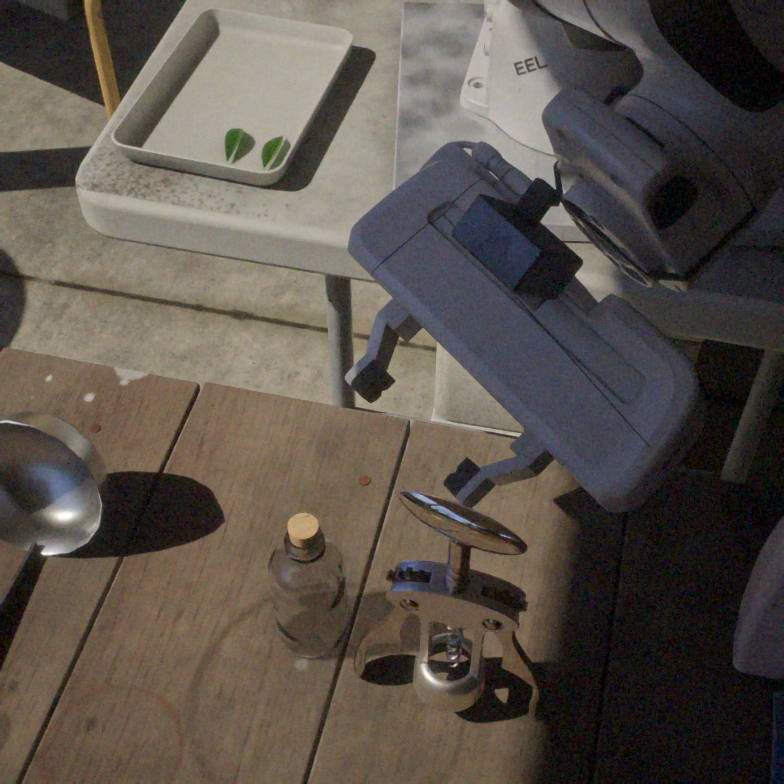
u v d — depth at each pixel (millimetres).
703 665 635
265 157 905
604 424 531
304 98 963
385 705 620
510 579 670
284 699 622
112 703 620
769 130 531
